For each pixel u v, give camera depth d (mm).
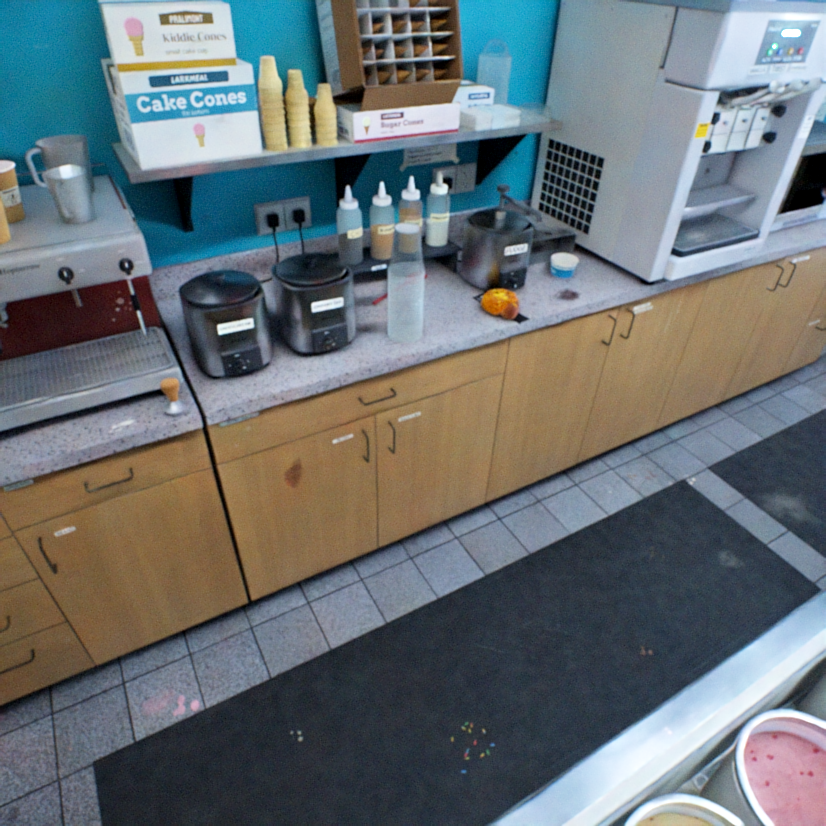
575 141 2022
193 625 1947
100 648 1689
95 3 1354
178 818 1506
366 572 2132
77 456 1285
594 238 2079
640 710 1759
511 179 2240
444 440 1932
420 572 2141
